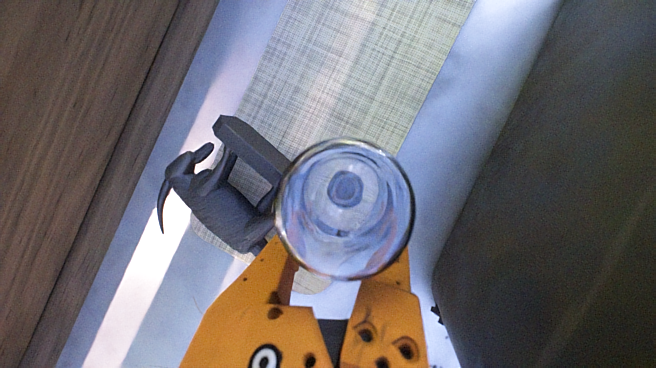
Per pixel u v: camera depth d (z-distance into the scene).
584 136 0.077
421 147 0.151
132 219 0.174
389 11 0.151
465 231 0.127
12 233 0.140
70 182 0.157
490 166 0.133
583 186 0.069
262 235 0.138
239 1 0.164
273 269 0.086
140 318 0.174
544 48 0.134
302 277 0.158
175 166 0.132
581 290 0.056
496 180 0.120
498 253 0.092
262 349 0.052
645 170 0.055
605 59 0.084
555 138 0.090
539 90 0.119
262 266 0.087
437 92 0.150
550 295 0.064
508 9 0.145
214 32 0.166
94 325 0.178
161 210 0.140
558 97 0.100
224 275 0.166
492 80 0.146
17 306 0.163
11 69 0.110
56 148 0.141
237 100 0.165
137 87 0.169
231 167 0.147
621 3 0.089
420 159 0.151
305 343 0.053
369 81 0.152
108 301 0.177
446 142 0.149
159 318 0.172
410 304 0.061
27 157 0.131
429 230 0.151
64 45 0.123
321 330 0.062
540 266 0.071
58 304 0.183
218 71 0.166
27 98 0.120
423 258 0.151
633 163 0.058
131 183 0.176
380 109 0.152
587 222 0.063
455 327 0.099
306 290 0.157
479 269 0.100
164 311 0.172
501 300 0.080
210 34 0.167
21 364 0.187
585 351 0.050
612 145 0.066
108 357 0.177
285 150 0.159
